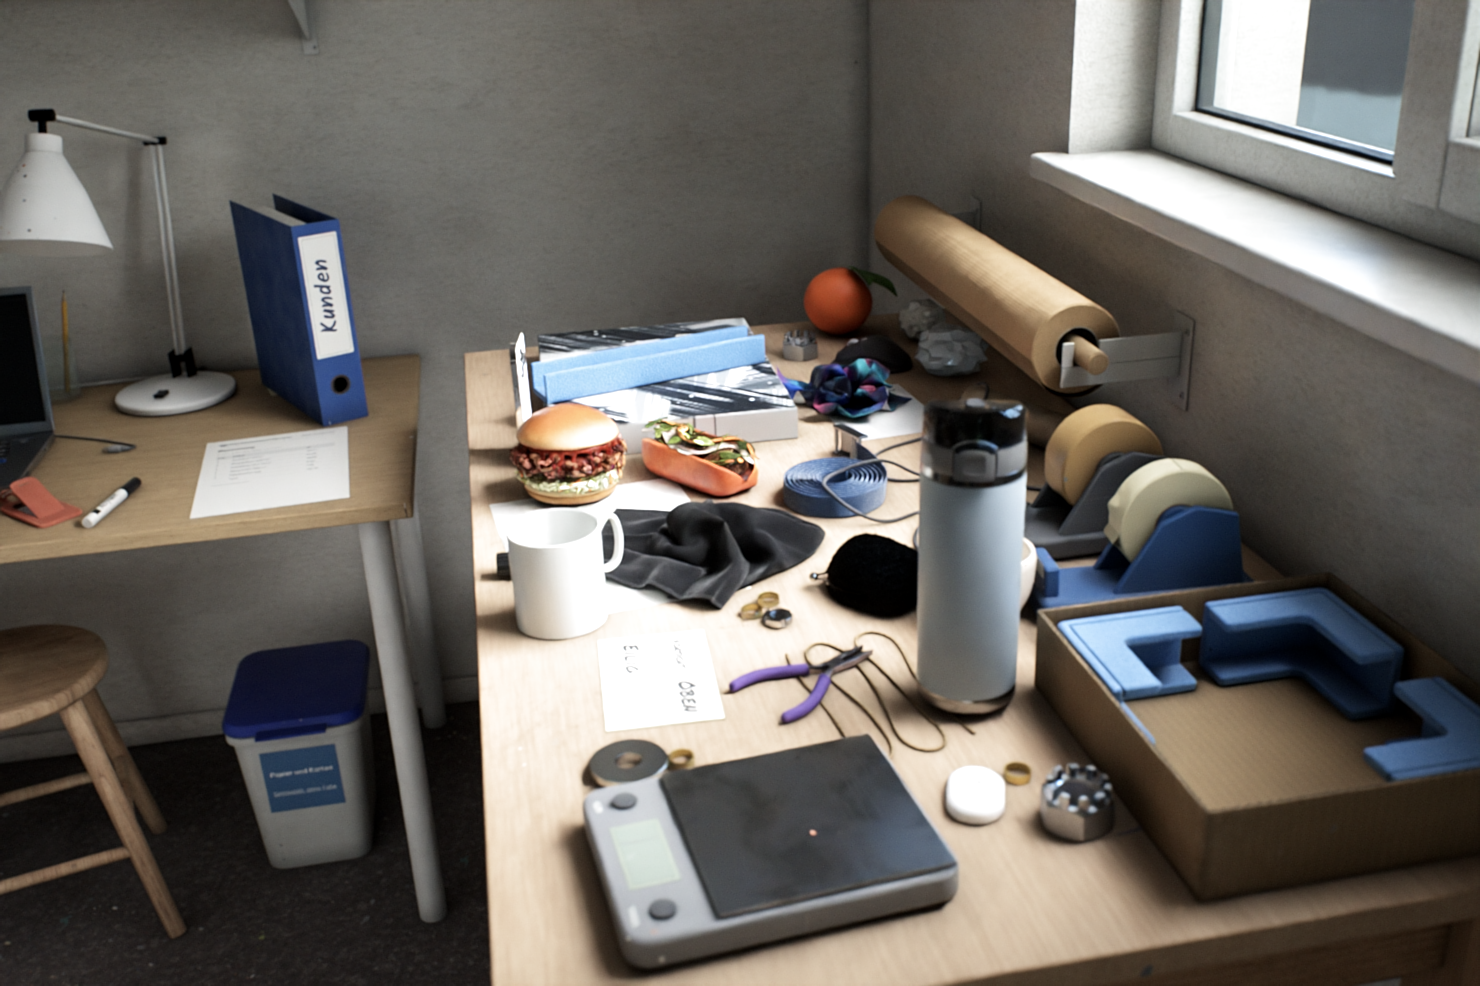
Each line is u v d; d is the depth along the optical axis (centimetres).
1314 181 140.4
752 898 88.3
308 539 266.8
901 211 195.5
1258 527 138.1
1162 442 156.2
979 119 201.1
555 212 252.6
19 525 190.7
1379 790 90.2
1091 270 169.5
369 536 197.8
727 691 117.3
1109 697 101.1
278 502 194.2
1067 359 146.7
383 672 206.9
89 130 232.9
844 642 124.1
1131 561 125.3
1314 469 127.4
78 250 205.2
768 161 256.5
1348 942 97.7
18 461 209.0
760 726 112.2
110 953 220.6
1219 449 143.9
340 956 217.9
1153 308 154.8
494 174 248.0
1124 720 99.0
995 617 107.8
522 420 162.7
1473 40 114.7
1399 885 91.8
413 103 241.0
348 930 223.4
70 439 221.3
